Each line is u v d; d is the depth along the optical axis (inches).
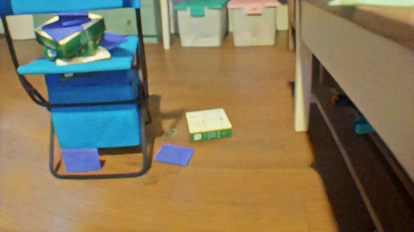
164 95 43.65
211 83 48.28
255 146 27.79
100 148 27.77
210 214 18.13
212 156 26.50
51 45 21.29
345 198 17.68
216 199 19.91
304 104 29.24
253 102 39.28
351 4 10.87
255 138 29.44
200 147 28.35
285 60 58.49
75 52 22.87
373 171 13.96
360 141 17.65
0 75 51.05
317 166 22.78
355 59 12.94
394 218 9.64
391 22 7.30
